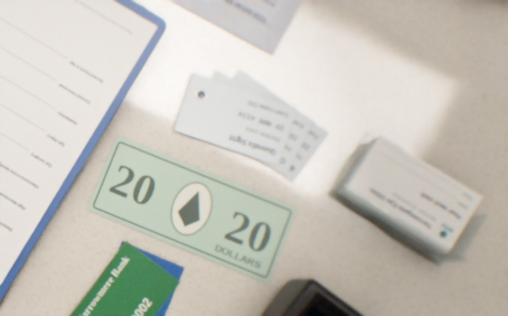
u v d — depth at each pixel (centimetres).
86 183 57.4
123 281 56.4
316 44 58.7
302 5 59.0
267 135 57.6
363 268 56.8
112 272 56.5
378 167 56.0
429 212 55.6
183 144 57.8
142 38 56.8
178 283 56.4
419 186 55.8
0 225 56.0
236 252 56.8
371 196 55.7
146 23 56.9
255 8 58.9
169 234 56.9
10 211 56.0
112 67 56.7
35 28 57.0
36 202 56.1
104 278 56.4
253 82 58.2
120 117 58.0
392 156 56.1
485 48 58.7
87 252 56.8
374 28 58.8
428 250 57.0
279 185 57.5
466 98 58.2
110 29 56.9
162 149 57.7
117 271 56.5
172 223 57.0
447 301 56.6
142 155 57.6
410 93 58.3
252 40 58.6
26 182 56.2
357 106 58.1
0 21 57.1
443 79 58.4
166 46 58.6
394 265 56.9
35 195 56.1
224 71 58.4
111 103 56.6
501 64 58.5
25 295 56.5
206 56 58.5
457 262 56.9
